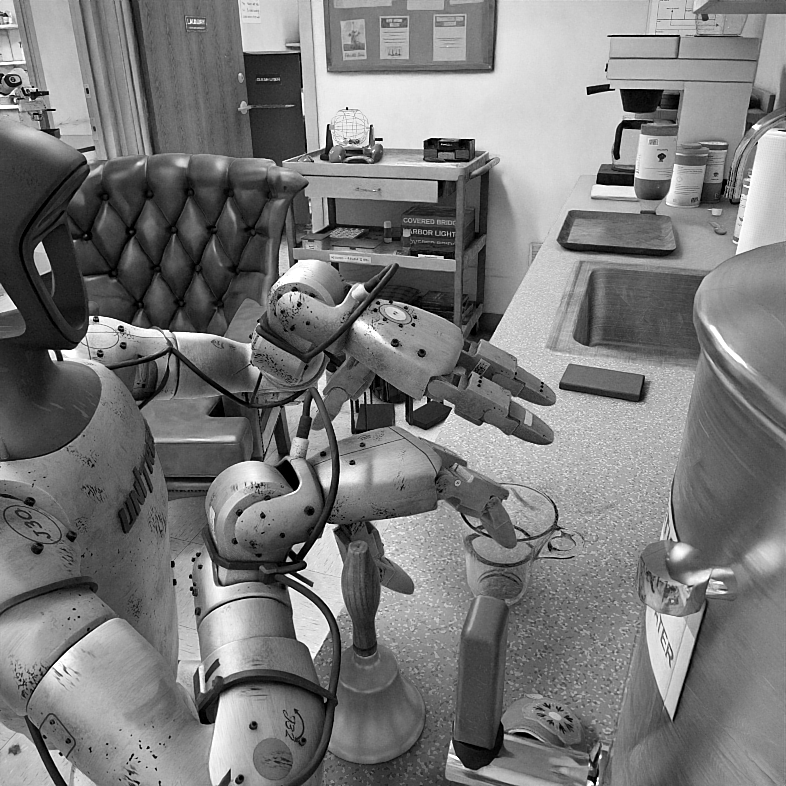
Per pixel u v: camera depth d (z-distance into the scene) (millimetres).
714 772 164
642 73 2070
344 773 459
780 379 129
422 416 2701
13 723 489
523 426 506
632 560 643
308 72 3259
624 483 755
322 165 2883
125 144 3786
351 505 439
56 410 456
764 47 2536
